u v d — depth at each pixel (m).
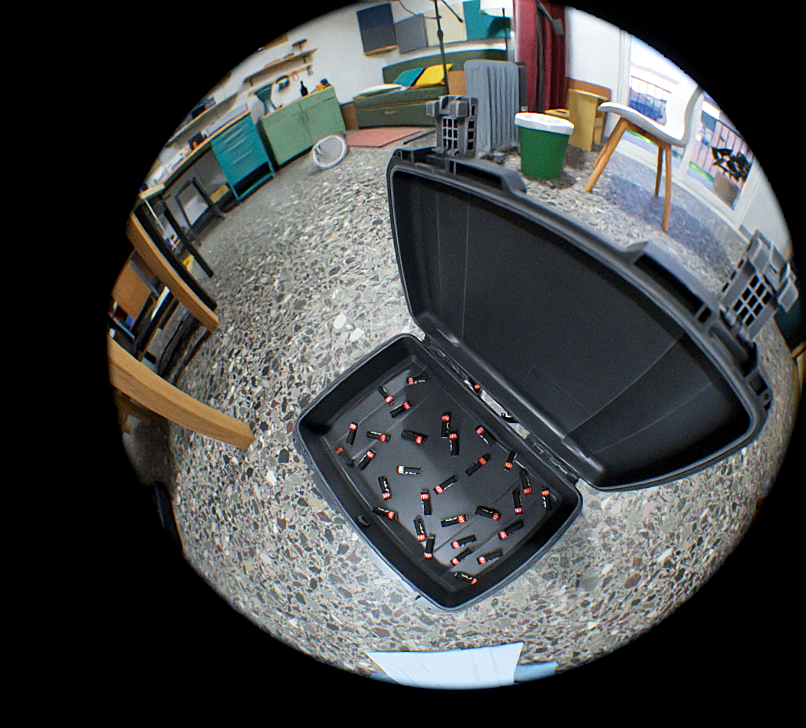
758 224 0.669
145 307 1.145
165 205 0.433
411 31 1.150
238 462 0.466
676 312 0.120
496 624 0.261
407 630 0.255
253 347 0.656
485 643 0.226
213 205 1.265
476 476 0.444
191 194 1.185
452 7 0.709
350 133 2.075
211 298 0.760
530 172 1.004
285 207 1.162
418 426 0.504
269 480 0.448
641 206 0.898
